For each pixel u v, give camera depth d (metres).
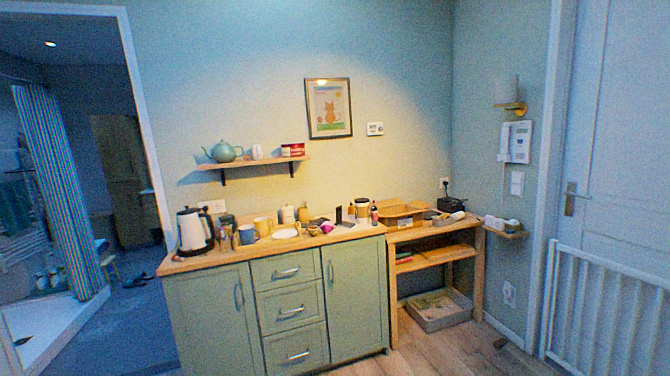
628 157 1.211
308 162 1.810
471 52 1.833
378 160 1.961
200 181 1.633
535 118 1.481
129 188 3.742
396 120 1.950
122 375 1.771
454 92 2.030
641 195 1.187
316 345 1.583
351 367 1.706
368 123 1.865
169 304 1.294
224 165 1.497
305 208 1.762
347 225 1.582
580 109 1.361
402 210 1.954
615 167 1.260
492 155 1.779
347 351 1.657
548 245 1.559
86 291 2.406
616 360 1.353
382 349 1.807
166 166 1.565
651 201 1.159
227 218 1.600
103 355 1.961
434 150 2.089
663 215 1.128
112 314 2.440
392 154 1.987
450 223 1.802
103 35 2.771
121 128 3.597
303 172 1.812
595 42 1.269
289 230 1.557
